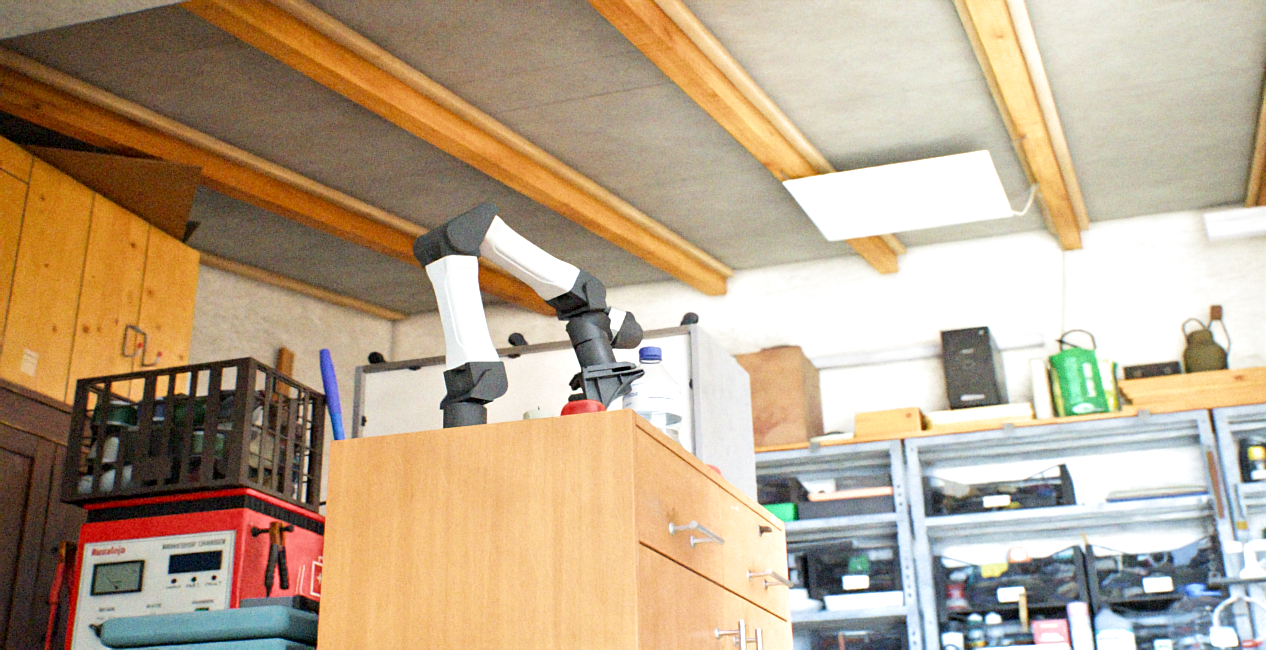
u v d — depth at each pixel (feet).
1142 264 19.939
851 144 15.911
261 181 15.074
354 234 16.751
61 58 11.987
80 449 10.479
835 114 14.851
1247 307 19.279
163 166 13.325
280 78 12.776
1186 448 18.814
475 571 6.811
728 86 13.275
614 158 15.800
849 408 20.413
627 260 20.633
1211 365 18.165
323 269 19.872
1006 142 16.252
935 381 20.185
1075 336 19.832
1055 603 17.557
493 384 7.554
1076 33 13.072
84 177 13.507
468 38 12.183
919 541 18.071
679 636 6.980
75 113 12.534
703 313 21.682
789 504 18.812
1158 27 13.070
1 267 12.448
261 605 7.924
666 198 17.547
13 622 11.894
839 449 18.854
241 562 9.819
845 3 12.017
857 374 20.573
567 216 16.635
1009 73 12.907
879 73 13.740
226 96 13.117
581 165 15.968
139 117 13.194
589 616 6.555
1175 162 17.575
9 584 11.963
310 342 20.897
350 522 7.114
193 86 12.817
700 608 7.349
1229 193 19.277
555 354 11.077
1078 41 13.275
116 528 10.227
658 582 6.836
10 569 12.001
